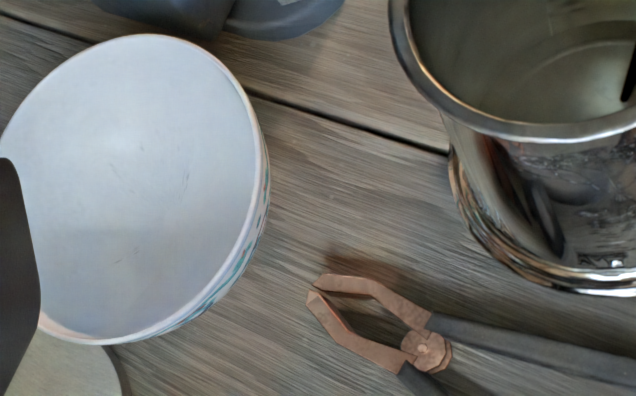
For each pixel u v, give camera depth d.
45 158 0.379
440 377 0.319
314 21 0.370
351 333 0.325
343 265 0.347
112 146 0.386
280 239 0.362
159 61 0.354
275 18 0.370
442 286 0.327
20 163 0.372
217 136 0.364
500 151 0.226
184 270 0.366
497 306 0.316
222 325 0.365
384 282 0.337
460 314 0.321
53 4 0.455
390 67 0.357
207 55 0.325
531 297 0.311
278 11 0.370
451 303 0.324
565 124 0.199
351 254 0.346
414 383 0.309
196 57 0.336
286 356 0.349
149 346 0.379
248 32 0.381
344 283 0.331
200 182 0.374
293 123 0.372
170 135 0.379
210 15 0.368
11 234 0.097
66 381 0.385
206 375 0.363
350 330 0.330
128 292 0.369
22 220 0.101
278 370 0.349
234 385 0.356
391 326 0.332
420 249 0.334
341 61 0.368
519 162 0.227
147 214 0.383
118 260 0.380
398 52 0.223
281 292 0.357
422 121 0.345
